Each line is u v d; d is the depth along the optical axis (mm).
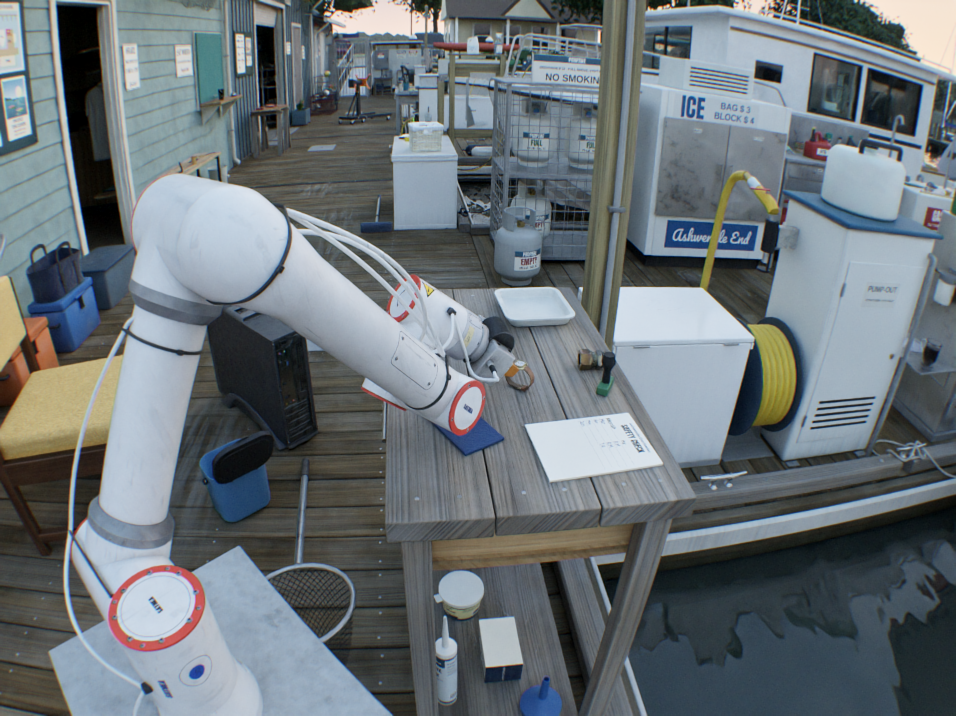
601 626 1491
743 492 1965
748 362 2066
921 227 1810
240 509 1860
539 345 1206
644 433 948
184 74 5395
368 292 3597
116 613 518
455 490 825
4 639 1315
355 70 22046
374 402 2553
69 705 596
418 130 4465
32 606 1444
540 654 1363
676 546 1939
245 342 2151
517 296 1396
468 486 833
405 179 4538
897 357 2021
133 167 4428
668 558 2010
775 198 3890
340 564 1757
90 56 6125
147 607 531
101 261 3353
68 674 636
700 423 2090
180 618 526
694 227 3979
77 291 2910
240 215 502
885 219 1778
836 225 1789
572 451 899
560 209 6213
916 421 2392
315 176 6639
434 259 4122
